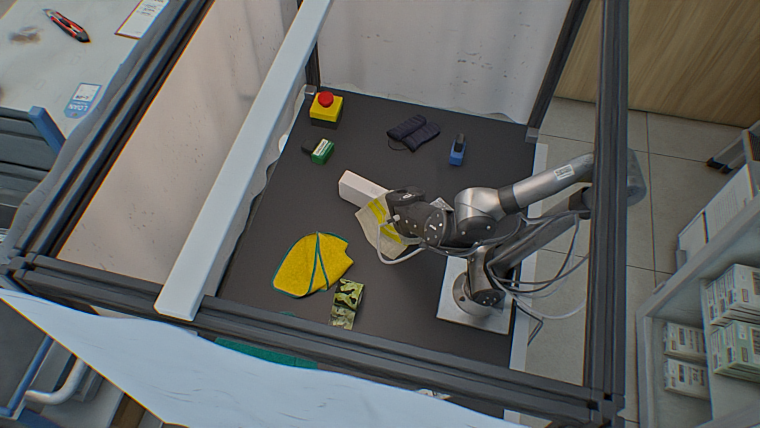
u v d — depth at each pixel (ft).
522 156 4.686
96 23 5.364
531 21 4.097
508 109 4.861
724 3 7.159
